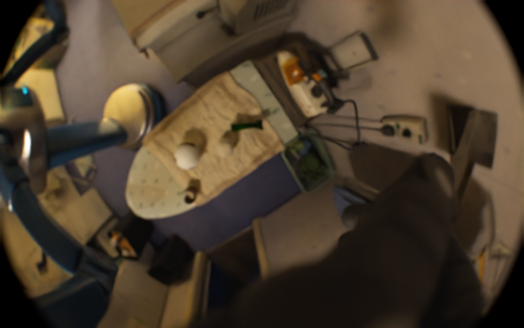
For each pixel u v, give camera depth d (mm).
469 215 193
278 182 1582
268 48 830
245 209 1607
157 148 521
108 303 102
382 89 430
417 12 125
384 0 177
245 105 534
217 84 499
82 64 821
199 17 386
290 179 1594
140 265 1151
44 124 175
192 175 570
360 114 648
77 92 908
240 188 1538
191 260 1598
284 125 577
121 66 1011
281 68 504
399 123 401
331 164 1354
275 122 569
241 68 500
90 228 893
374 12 236
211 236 1641
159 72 1130
